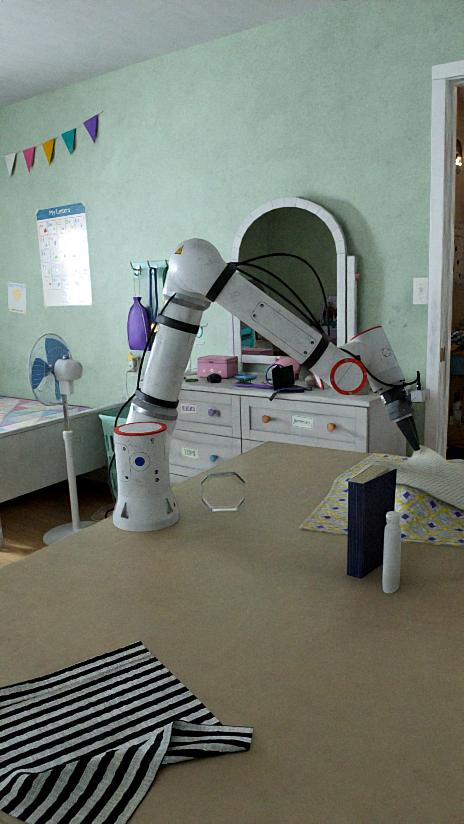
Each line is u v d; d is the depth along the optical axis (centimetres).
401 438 276.0
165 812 62.2
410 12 245.9
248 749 70.7
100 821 61.1
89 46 301.9
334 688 81.0
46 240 398.2
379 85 259.3
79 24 274.4
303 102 280.5
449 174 253.6
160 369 144.5
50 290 405.1
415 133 254.9
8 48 298.1
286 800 63.3
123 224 357.6
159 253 346.4
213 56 302.4
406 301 271.5
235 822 60.8
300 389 264.2
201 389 286.6
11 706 79.0
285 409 263.4
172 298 140.8
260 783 65.7
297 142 286.1
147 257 352.0
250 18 275.9
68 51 307.2
